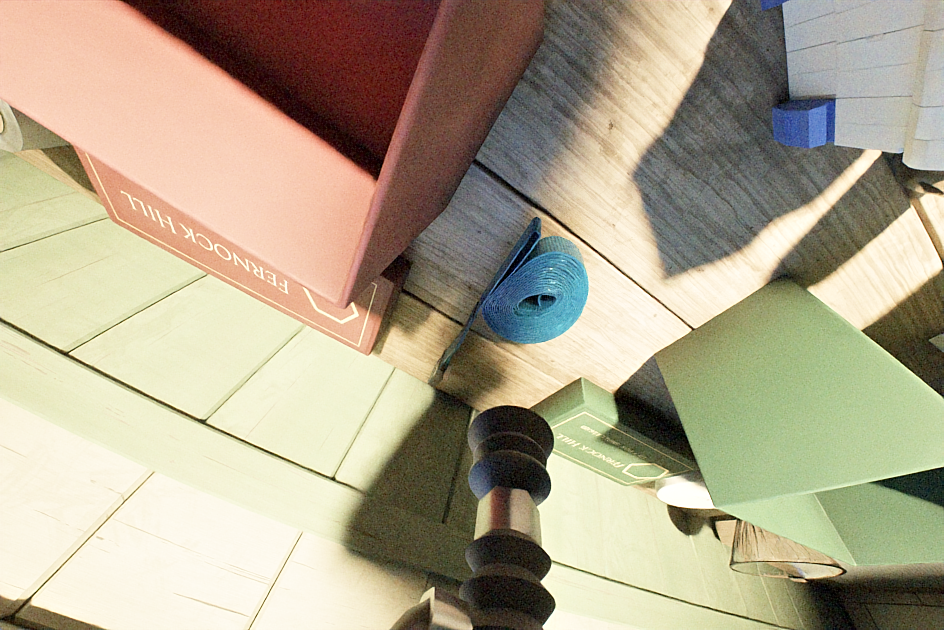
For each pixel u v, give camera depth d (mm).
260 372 236
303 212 95
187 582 145
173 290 237
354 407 263
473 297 214
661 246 155
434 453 278
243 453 193
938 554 127
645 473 290
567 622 241
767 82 100
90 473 148
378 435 259
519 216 162
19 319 166
